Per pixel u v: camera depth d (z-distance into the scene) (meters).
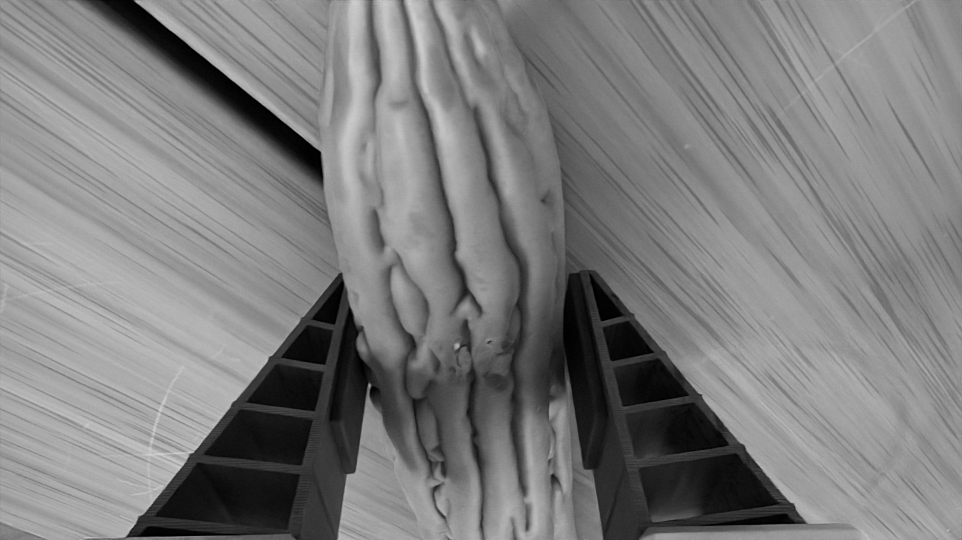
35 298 0.119
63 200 0.108
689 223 0.123
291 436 0.093
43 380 0.130
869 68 0.108
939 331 0.146
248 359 0.132
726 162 0.116
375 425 0.147
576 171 0.114
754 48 0.104
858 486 0.180
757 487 0.082
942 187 0.123
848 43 0.105
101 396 0.134
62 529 0.159
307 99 0.102
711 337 0.141
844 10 0.102
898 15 0.103
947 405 0.162
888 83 0.109
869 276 0.135
